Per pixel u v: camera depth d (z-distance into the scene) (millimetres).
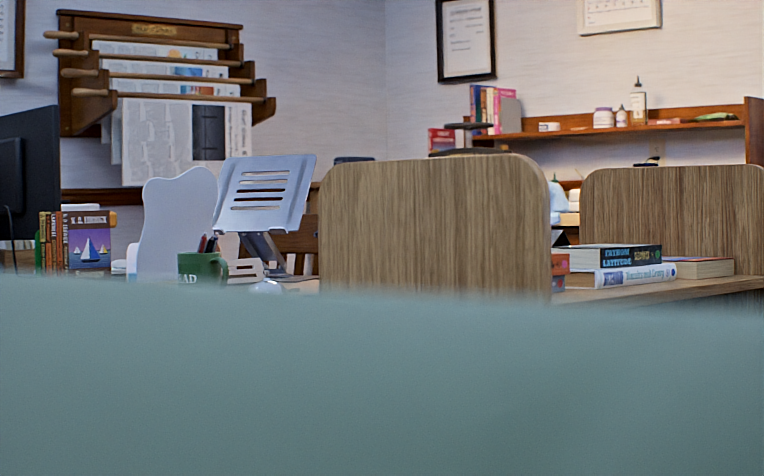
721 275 2074
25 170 2878
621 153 4422
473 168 1661
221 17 4631
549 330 256
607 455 207
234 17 4676
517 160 1606
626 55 4383
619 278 1882
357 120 5154
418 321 280
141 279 464
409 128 5185
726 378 211
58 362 329
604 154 4477
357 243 1830
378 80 5239
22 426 307
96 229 2490
